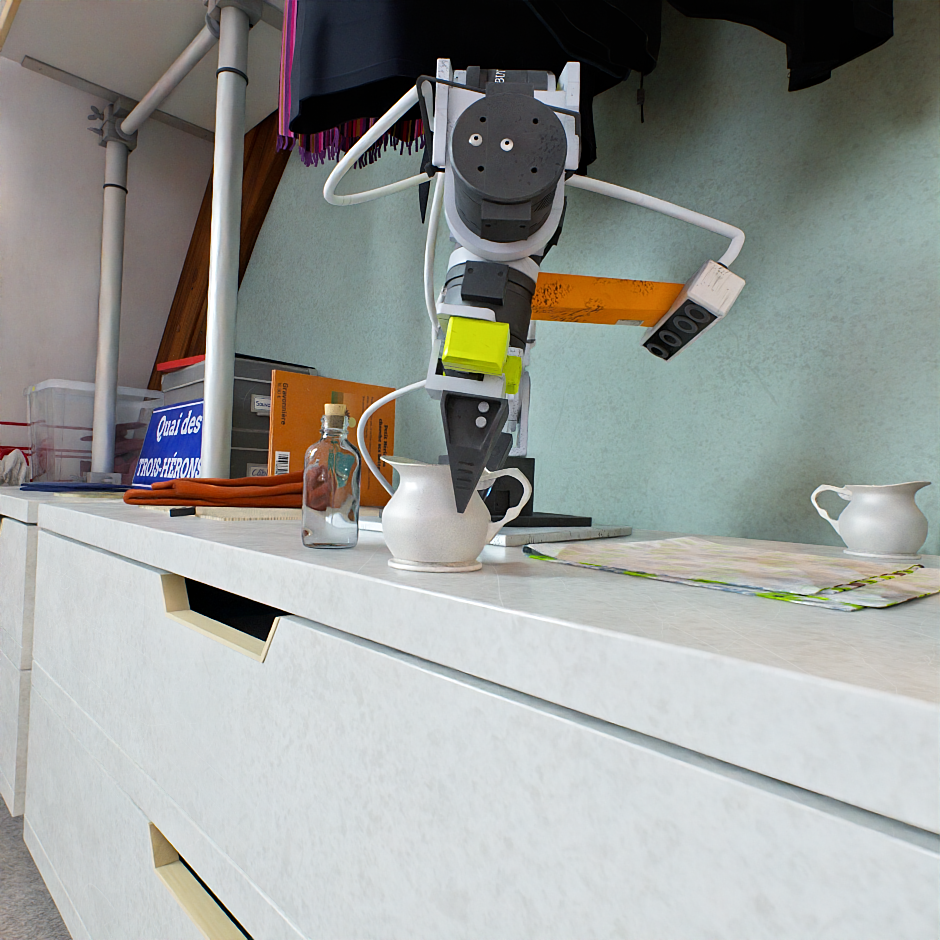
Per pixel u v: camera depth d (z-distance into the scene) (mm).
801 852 179
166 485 846
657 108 836
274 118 1517
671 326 392
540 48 733
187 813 476
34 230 1622
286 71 807
